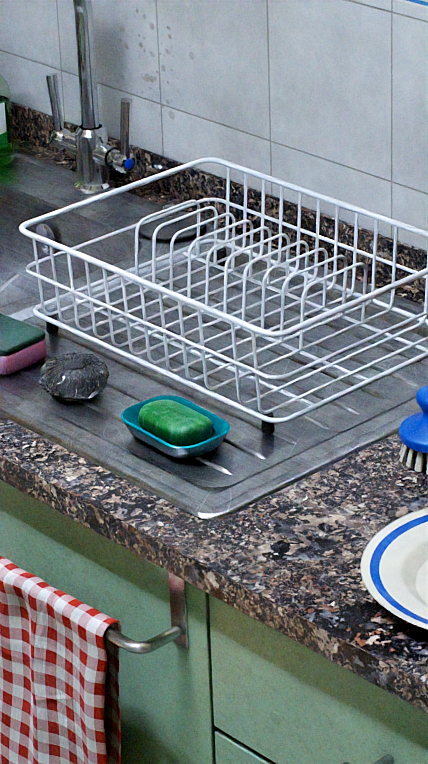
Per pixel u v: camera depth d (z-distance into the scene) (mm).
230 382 2331
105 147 2843
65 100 2969
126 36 2828
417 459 2180
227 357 2260
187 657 2143
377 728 1956
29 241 2900
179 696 2176
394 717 1933
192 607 2109
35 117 3025
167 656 2169
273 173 2702
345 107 2570
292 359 2426
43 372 2357
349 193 2612
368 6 2488
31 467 2219
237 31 2666
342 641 1923
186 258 2689
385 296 2551
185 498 2144
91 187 2871
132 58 2833
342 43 2539
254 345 2219
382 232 2592
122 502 2149
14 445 2262
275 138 2678
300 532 2086
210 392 2305
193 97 2768
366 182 2585
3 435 2283
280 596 1987
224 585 2027
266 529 2094
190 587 2101
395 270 2461
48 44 2956
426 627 1895
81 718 2205
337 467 2197
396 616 1951
